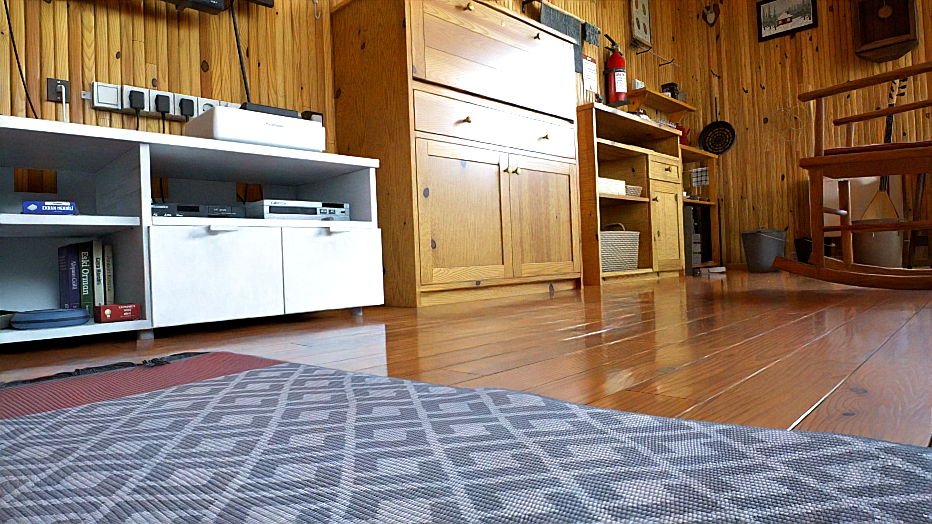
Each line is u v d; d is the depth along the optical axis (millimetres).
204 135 1302
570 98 2383
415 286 1737
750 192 3817
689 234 3268
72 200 1409
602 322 1163
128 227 1193
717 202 3744
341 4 1969
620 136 3205
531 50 2196
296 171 1567
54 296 1376
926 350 705
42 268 1360
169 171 1478
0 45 1351
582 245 2629
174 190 1588
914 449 349
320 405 545
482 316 1391
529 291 2180
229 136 1282
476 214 1949
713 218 3733
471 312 1510
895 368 612
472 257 1928
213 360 833
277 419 500
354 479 353
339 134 2021
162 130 1620
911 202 3180
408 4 1746
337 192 1681
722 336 903
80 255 1244
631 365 701
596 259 2577
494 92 2028
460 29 1911
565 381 627
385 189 1833
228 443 436
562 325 1141
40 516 309
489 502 310
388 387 615
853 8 3232
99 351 1018
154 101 1564
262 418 504
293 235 1366
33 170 1395
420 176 1761
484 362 765
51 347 1100
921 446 355
